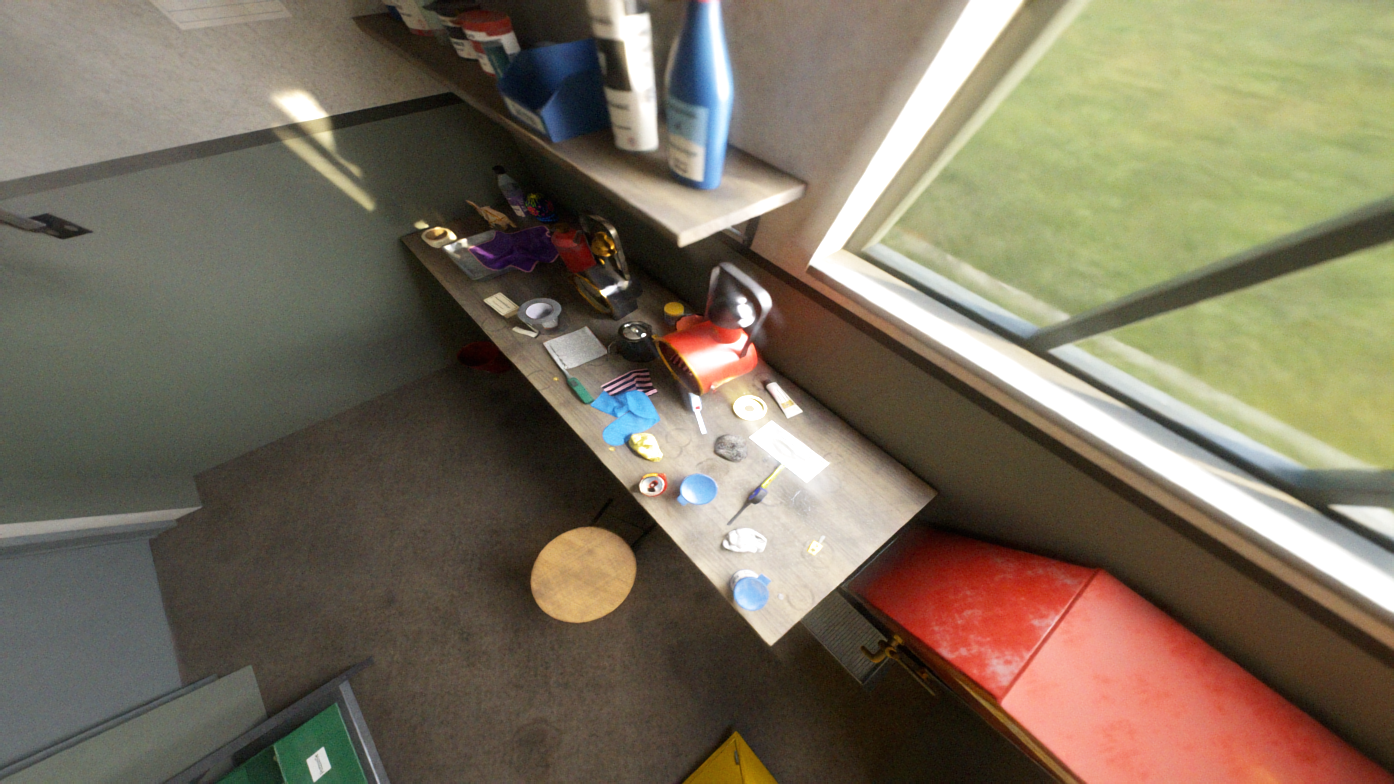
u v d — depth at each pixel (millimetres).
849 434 759
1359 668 351
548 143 428
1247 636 423
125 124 634
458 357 1585
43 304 775
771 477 697
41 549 1096
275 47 651
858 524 664
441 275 974
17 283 727
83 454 1122
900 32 252
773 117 373
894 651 713
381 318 1303
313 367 1324
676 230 347
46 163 623
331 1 642
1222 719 415
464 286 955
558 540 912
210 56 621
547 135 424
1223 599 409
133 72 594
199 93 649
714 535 647
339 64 712
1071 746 400
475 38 477
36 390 905
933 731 1082
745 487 694
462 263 997
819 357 672
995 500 597
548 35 548
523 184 1155
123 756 856
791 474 710
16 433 965
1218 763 396
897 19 248
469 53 539
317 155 813
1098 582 487
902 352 495
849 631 994
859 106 306
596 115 428
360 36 696
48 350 849
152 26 568
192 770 742
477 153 998
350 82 742
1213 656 447
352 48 703
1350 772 395
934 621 581
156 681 1081
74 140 619
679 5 357
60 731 903
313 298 1097
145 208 736
